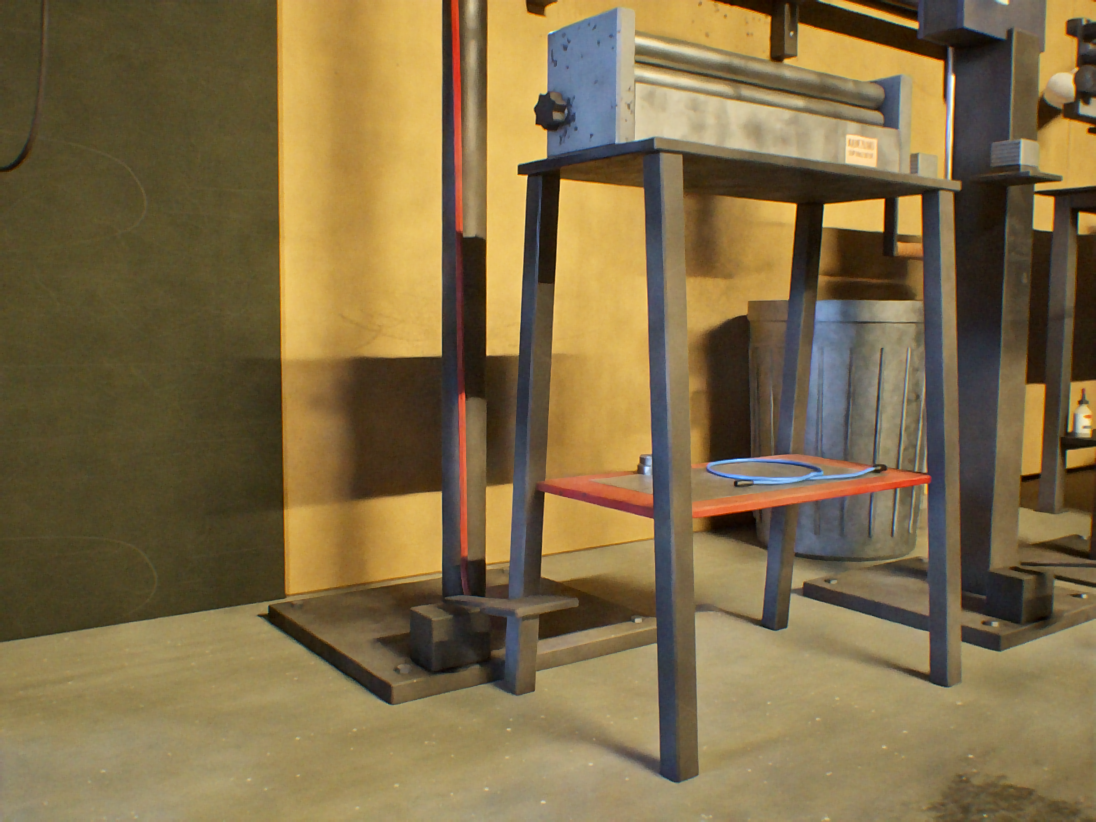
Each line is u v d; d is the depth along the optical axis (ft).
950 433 4.915
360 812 3.670
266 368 6.240
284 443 6.359
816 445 7.438
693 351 8.286
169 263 5.856
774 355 7.596
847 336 7.250
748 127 4.437
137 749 4.171
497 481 7.286
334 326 6.476
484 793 3.829
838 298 9.276
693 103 4.242
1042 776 3.978
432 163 6.784
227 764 4.047
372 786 3.876
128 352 5.764
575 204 7.488
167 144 5.794
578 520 7.739
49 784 3.842
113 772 3.956
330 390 6.495
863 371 7.272
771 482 4.628
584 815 3.665
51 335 5.523
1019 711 4.647
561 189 7.405
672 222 3.860
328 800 3.758
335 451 6.548
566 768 4.049
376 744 4.259
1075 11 11.296
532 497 4.695
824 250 9.114
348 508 6.632
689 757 3.942
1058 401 9.323
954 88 6.195
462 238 5.432
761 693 4.873
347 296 6.511
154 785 3.853
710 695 4.845
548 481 4.709
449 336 5.564
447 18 5.416
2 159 5.313
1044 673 5.148
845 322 7.236
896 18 9.453
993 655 5.428
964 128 6.194
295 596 6.482
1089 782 3.922
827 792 3.850
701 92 4.387
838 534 7.468
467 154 5.453
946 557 4.921
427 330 6.864
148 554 5.917
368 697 4.784
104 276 5.657
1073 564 5.507
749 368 8.065
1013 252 6.063
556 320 7.472
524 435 4.654
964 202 6.220
